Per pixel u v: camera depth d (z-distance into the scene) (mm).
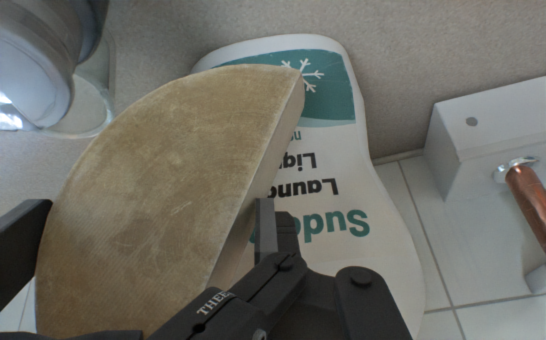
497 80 293
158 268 110
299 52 215
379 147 359
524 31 252
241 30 224
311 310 82
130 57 232
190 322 63
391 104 303
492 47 261
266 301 75
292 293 80
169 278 108
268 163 131
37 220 120
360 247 148
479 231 318
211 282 110
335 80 206
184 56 236
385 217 160
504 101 284
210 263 109
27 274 114
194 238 112
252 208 129
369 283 80
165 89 140
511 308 283
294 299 82
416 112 317
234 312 66
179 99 137
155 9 205
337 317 80
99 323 106
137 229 116
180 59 238
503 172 282
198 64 231
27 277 114
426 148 349
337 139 185
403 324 70
